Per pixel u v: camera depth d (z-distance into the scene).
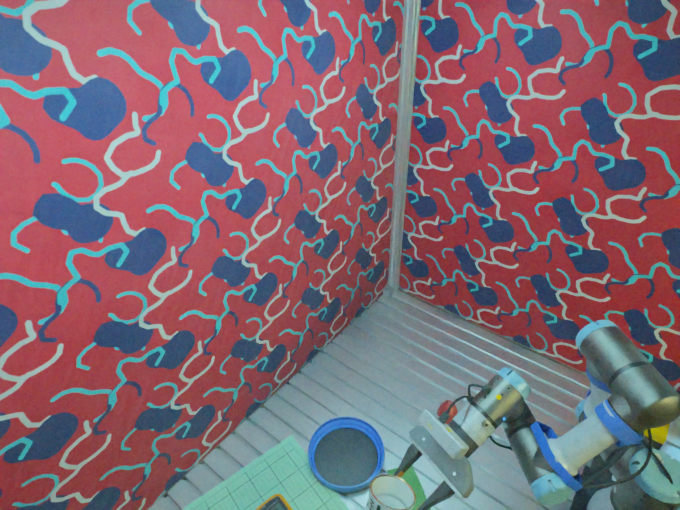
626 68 0.873
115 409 0.797
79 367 0.710
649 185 0.942
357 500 0.976
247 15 0.729
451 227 1.306
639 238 1.003
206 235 0.822
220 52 0.713
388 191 1.319
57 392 0.695
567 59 0.927
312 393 1.208
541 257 1.173
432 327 1.418
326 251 1.165
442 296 1.456
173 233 0.763
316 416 1.149
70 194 0.607
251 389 1.113
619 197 0.989
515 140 1.072
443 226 1.322
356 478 1.011
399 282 1.551
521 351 1.329
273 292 1.045
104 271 0.686
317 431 1.084
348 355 1.318
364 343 1.358
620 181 0.972
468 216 1.252
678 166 0.895
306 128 0.937
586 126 0.963
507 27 0.969
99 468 0.815
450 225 1.305
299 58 0.852
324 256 1.166
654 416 0.647
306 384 1.232
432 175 1.263
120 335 0.750
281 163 0.914
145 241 0.725
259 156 0.858
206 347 0.928
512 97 1.030
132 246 0.709
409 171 1.306
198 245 0.816
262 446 1.081
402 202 1.362
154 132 0.671
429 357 1.311
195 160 0.746
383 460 1.015
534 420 0.816
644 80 0.864
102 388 0.759
